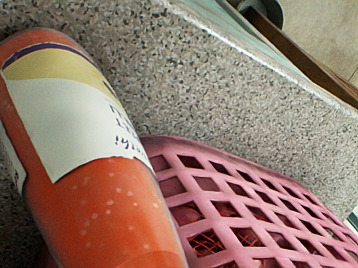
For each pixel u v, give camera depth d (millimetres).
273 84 313
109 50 252
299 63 954
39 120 187
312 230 422
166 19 254
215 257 216
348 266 272
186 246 222
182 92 287
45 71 201
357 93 1027
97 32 243
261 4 1102
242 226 242
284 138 350
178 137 304
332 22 1227
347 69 1354
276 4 1086
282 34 1002
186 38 266
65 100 191
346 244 307
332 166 395
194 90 290
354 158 401
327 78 897
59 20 231
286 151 360
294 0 1139
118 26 246
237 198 266
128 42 253
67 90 194
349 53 1319
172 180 322
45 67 202
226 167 303
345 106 366
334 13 1212
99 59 252
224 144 329
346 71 1358
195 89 290
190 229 230
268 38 1029
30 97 194
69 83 198
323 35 1242
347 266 271
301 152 368
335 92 879
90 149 177
